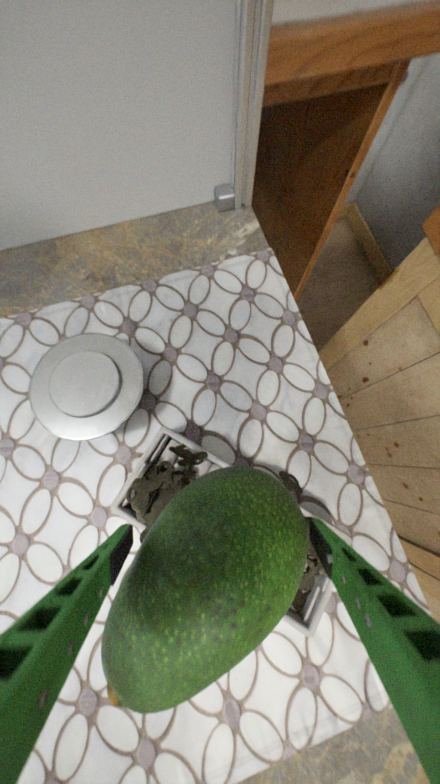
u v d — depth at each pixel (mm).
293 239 713
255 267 280
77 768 179
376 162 1079
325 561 97
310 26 250
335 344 686
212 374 250
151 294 268
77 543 212
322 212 560
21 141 202
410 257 404
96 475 225
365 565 84
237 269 279
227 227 293
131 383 212
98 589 82
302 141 553
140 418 238
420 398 477
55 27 160
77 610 70
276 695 192
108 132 214
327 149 491
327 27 251
